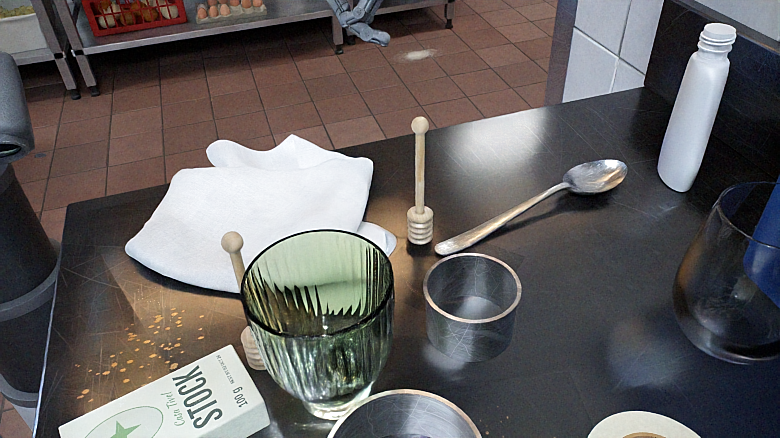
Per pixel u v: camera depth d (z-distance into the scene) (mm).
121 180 2205
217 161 568
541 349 406
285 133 2407
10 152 125
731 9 564
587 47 794
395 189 549
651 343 406
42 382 403
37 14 2452
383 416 348
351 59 2900
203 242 489
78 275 480
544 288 448
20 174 2263
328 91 2662
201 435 341
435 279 420
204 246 486
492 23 3157
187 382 368
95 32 2648
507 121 630
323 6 2835
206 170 530
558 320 424
